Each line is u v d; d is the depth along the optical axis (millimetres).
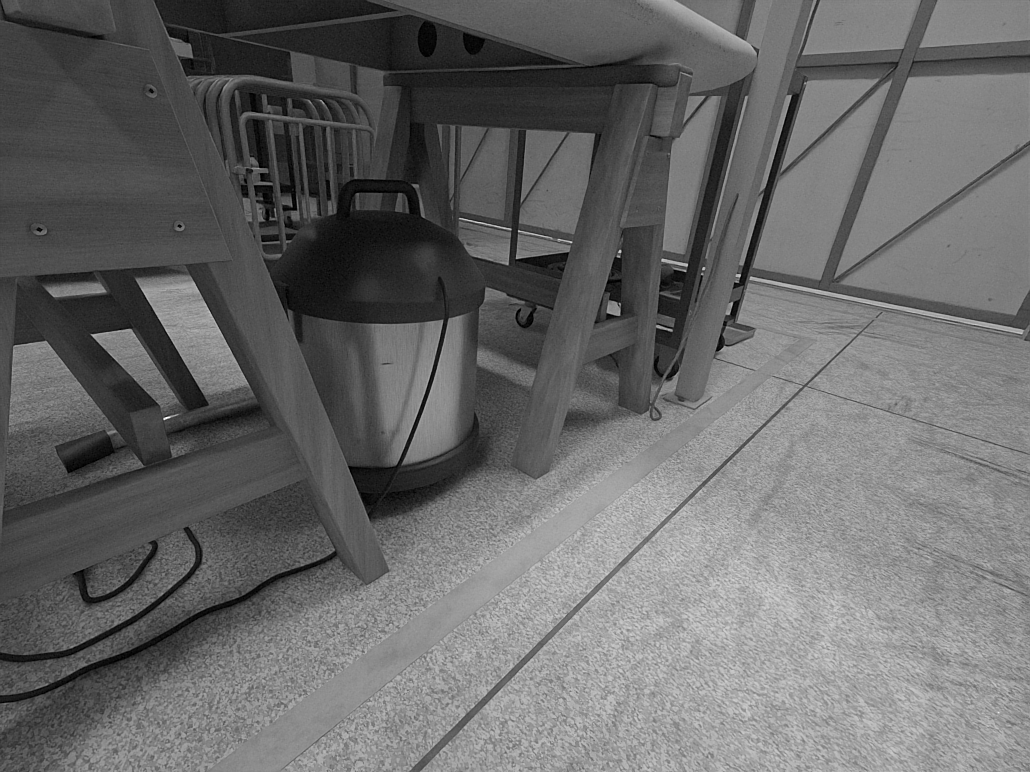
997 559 892
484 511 887
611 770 532
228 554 754
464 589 727
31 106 323
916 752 580
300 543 784
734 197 1153
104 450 939
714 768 543
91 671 585
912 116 2342
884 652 695
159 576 709
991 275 2308
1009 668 693
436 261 751
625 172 854
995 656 708
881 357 1856
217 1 951
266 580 707
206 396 1182
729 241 1185
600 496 953
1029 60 2083
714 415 1307
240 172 2028
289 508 854
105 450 940
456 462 890
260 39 1018
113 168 360
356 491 644
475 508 892
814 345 1925
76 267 363
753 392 1468
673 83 818
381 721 557
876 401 1481
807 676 651
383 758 525
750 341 1908
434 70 1130
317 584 716
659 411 1287
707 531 889
